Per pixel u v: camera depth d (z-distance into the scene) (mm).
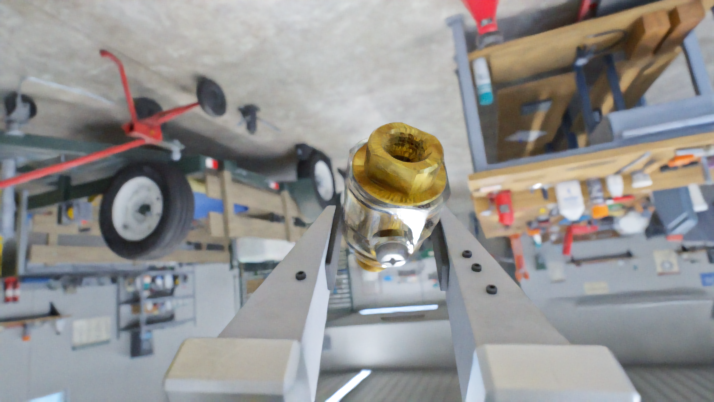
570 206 1988
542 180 1933
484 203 2213
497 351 72
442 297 13030
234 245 6499
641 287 7977
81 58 1973
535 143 3509
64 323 4732
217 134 3116
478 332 81
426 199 105
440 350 9138
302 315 88
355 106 2864
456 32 1951
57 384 4553
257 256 3893
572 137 3282
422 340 9309
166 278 5806
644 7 1726
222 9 1731
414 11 1877
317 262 107
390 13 1874
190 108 2232
